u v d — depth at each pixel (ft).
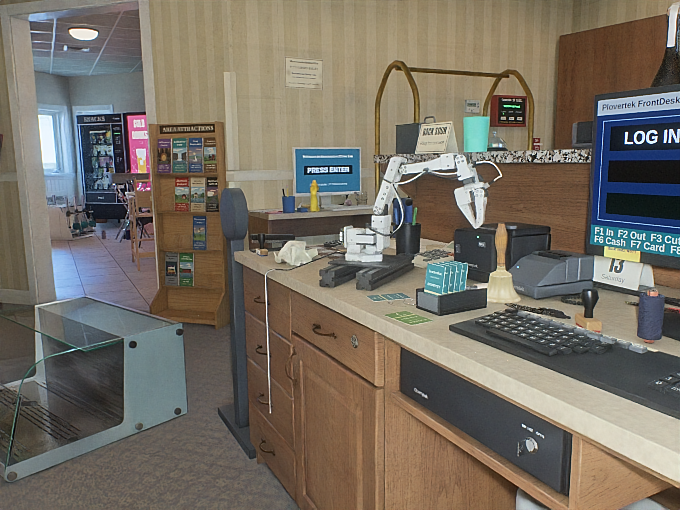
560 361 2.636
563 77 15.443
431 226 6.897
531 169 5.406
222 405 8.306
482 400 3.042
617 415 2.169
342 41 12.831
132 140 29.739
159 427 7.641
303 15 12.339
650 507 4.042
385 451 3.952
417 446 4.075
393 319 3.512
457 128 14.585
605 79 14.503
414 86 11.661
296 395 5.176
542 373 2.601
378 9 13.121
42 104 32.387
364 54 13.120
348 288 4.377
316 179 12.579
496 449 2.976
